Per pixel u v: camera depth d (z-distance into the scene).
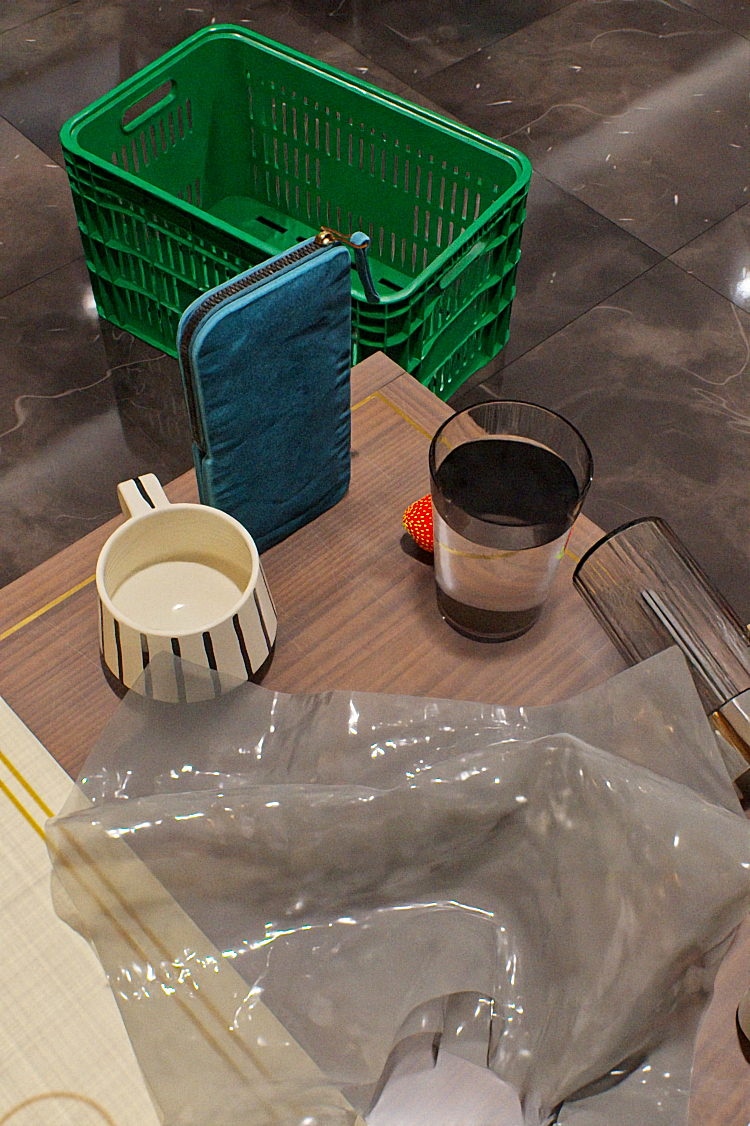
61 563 0.716
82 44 2.310
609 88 2.295
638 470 1.759
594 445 1.783
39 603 0.699
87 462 1.728
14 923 0.592
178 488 0.751
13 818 0.623
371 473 0.764
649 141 2.206
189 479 0.755
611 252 2.029
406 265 1.940
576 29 2.404
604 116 2.244
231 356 0.592
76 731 0.654
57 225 2.013
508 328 1.904
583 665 0.690
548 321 1.928
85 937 0.589
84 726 0.656
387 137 1.784
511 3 2.449
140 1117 0.545
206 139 1.934
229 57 1.853
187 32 2.346
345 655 0.687
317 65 1.781
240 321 0.582
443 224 1.834
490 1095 0.557
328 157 1.882
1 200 2.044
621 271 2.003
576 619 0.707
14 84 2.230
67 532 1.656
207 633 0.610
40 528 1.659
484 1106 0.554
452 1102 0.554
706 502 1.730
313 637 0.693
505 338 1.895
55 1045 0.561
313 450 0.690
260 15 2.389
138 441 1.754
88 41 2.316
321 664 0.683
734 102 2.285
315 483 0.713
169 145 1.865
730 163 2.179
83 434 1.757
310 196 1.964
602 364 1.879
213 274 1.672
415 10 2.421
